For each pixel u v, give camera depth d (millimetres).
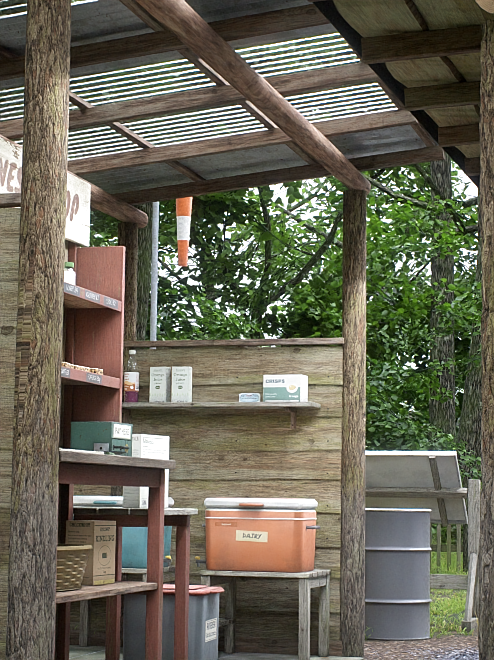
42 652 4073
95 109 6820
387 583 8795
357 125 7307
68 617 5156
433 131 6147
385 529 8831
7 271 4271
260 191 34100
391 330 33210
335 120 7339
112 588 4703
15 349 4242
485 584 3628
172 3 5173
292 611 7917
